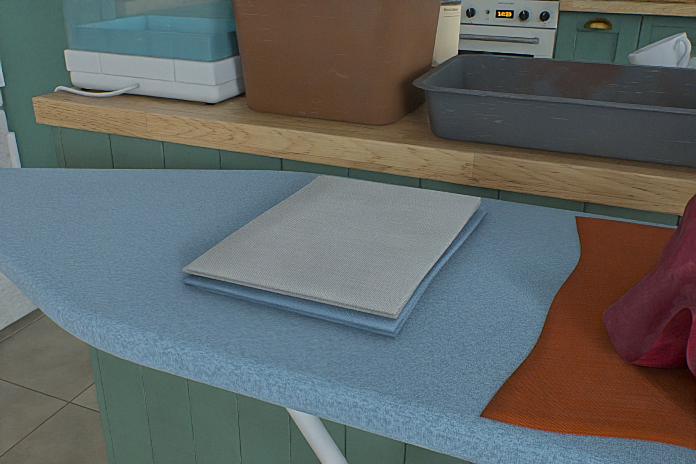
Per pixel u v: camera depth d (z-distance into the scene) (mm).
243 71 924
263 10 864
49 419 1728
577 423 390
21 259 583
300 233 583
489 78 993
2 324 2033
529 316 501
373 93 852
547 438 381
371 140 815
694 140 707
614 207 740
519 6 2661
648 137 723
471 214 643
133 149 985
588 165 730
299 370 438
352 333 478
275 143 870
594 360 448
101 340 496
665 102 913
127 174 788
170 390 1152
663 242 621
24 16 2048
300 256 542
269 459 1117
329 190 682
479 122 788
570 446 375
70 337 2077
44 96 1017
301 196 667
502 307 513
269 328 484
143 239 622
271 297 504
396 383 426
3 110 2026
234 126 885
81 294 527
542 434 383
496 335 477
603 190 726
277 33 870
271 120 896
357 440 1022
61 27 2184
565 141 761
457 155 778
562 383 425
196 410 1144
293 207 639
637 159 741
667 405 406
